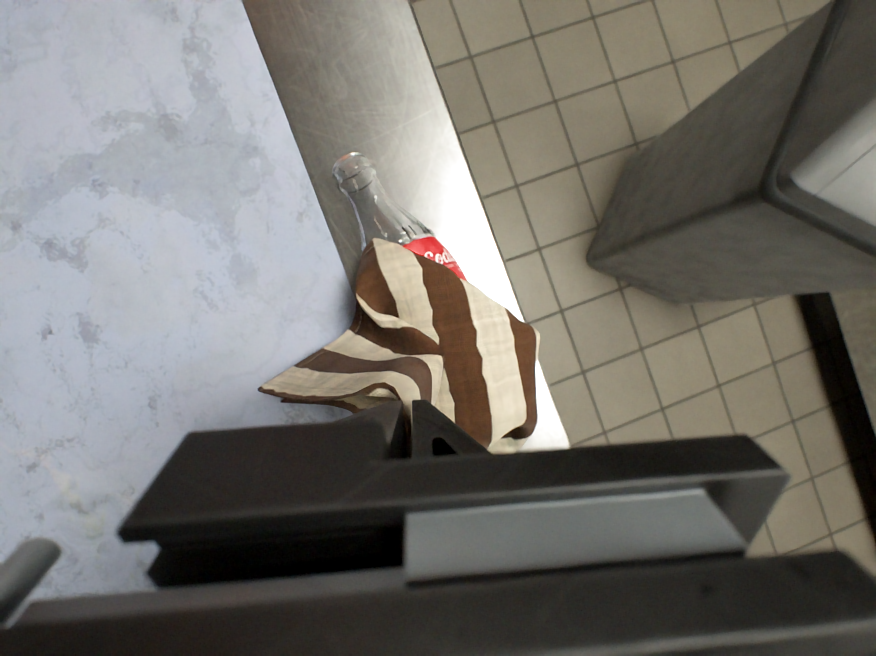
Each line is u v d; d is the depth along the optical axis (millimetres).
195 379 231
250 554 52
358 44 238
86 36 223
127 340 227
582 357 1185
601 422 1195
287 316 235
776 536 1249
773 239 669
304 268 235
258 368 234
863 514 1274
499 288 247
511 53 1153
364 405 133
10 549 224
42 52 221
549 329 1175
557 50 1164
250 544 54
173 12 227
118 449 228
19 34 220
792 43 650
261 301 233
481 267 246
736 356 1228
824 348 1253
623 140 1186
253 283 233
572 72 1169
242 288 232
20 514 224
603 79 1178
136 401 228
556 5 1162
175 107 228
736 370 1229
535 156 1163
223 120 230
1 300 221
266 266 233
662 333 1206
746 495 52
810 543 1261
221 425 233
